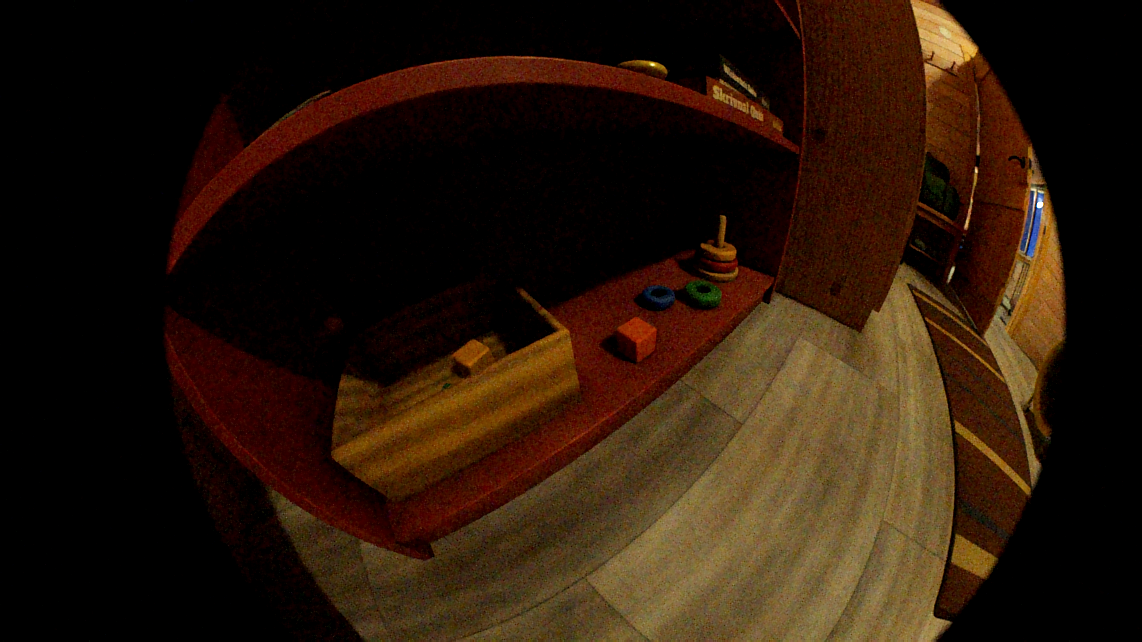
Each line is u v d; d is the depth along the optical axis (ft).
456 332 1.194
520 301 1.028
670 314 1.461
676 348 1.231
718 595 0.517
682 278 1.818
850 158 1.142
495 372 0.669
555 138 1.228
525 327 1.145
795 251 1.890
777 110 1.188
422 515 0.553
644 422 1.192
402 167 0.787
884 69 0.476
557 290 1.730
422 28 0.422
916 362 1.205
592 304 1.571
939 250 2.577
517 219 1.334
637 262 2.059
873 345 1.460
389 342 0.942
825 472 0.822
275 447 0.172
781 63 0.936
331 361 0.624
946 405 0.774
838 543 0.527
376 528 0.400
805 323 1.755
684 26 0.970
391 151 0.435
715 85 0.691
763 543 0.650
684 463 1.002
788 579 0.490
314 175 0.234
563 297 1.651
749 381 1.349
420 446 0.570
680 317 1.435
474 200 1.119
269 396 0.213
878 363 1.299
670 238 2.324
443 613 0.384
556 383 0.859
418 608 0.358
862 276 1.448
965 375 0.848
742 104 0.829
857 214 1.301
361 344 0.832
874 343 1.477
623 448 1.083
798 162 1.286
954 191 1.456
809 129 1.284
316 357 0.519
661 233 2.208
